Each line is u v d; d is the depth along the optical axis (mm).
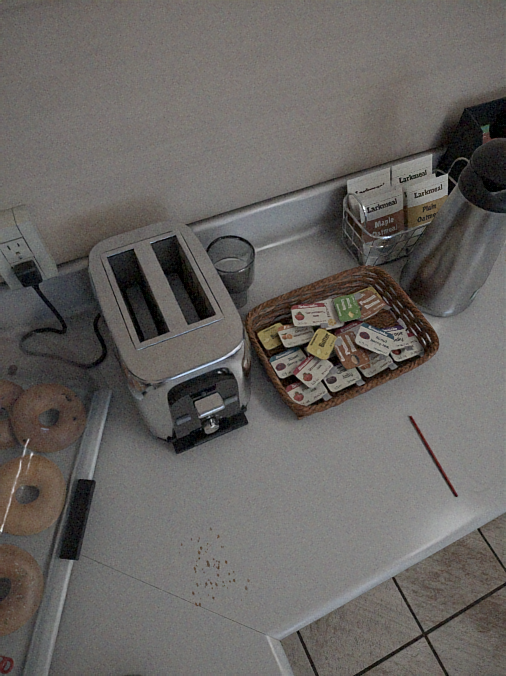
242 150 713
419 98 786
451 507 646
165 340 561
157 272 614
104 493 648
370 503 648
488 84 831
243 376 608
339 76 681
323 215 898
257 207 812
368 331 737
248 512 638
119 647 553
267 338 764
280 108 681
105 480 657
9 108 522
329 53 643
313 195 839
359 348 739
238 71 606
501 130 871
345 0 591
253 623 569
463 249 690
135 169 658
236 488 655
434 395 737
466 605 1372
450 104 831
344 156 821
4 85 501
